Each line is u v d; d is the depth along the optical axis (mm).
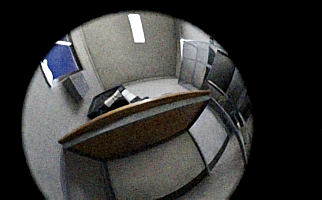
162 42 855
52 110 204
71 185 177
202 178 374
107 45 747
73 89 388
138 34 600
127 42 820
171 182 475
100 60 1065
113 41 691
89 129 249
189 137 699
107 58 1095
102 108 589
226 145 413
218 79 149
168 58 1392
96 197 294
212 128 663
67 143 237
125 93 485
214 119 734
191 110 400
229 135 409
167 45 937
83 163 406
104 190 445
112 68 1408
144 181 535
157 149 704
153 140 616
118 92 556
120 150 566
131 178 568
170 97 248
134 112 262
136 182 538
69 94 397
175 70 1827
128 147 559
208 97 279
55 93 213
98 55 911
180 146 668
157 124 396
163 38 706
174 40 693
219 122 669
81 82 485
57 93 236
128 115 265
